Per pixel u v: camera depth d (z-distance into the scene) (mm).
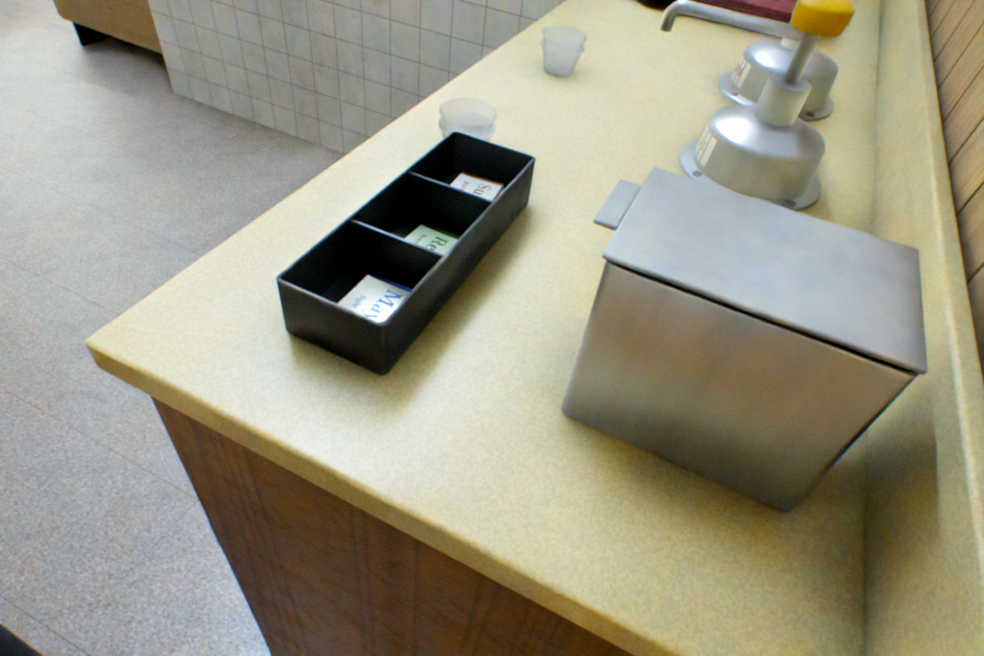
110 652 1066
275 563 562
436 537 344
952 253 415
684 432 357
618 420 377
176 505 1264
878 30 1059
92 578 1149
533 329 453
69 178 2044
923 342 280
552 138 669
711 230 329
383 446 369
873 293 303
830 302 295
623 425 377
